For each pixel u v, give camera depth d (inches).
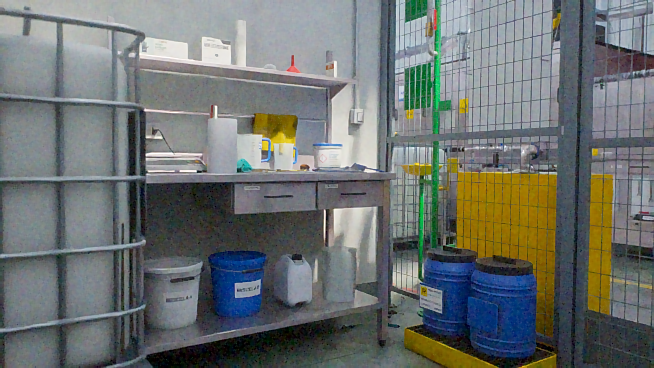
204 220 103.95
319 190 90.92
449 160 121.14
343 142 122.53
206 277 104.61
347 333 108.26
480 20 105.32
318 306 97.31
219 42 95.45
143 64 90.68
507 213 100.17
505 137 96.71
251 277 89.87
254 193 83.87
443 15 464.32
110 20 90.41
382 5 126.64
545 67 92.78
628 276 165.52
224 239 106.50
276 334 107.30
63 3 88.47
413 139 118.55
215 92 104.29
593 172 206.30
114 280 56.79
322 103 118.81
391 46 124.80
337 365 91.15
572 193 84.69
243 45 99.26
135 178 57.49
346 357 94.93
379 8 127.20
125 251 59.59
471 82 107.58
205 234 104.17
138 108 57.98
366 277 127.90
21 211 52.06
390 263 126.68
